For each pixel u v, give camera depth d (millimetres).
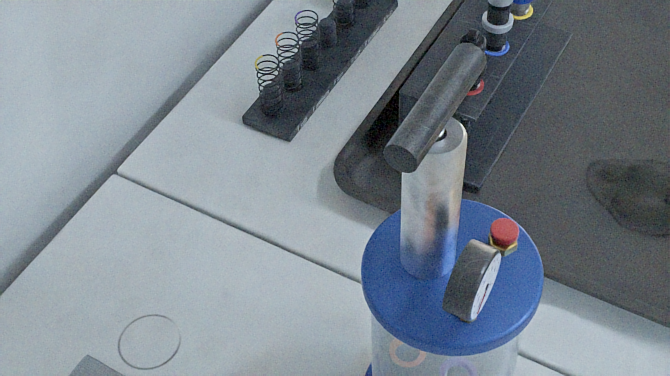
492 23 578
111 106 637
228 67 700
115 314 564
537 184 612
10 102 547
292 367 535
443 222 383
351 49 694
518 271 414
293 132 645
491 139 629
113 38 611
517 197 606
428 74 586
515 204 602
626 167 614
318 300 563
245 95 680
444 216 380
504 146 625
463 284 365
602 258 572
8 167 566
